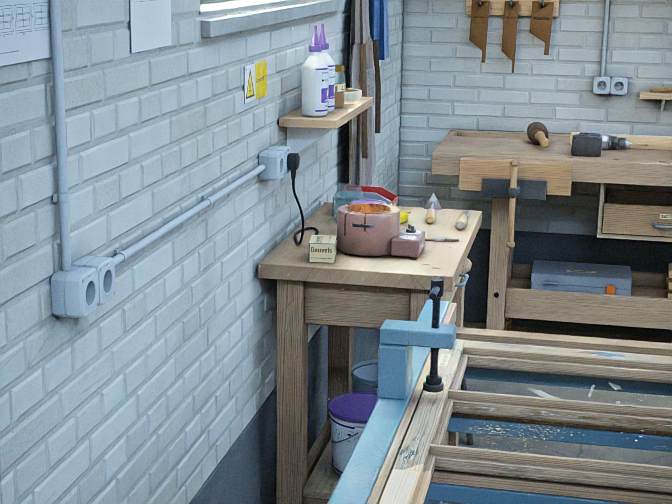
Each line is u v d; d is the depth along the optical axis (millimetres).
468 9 5124
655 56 5029
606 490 1926
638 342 2660
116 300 2155
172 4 2344
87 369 2053
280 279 3050
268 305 3233
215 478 2841
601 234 4688
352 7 3967
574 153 4619
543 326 5407
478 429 2262
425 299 3023
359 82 4014
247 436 3104
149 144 2270
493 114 5227
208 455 2784
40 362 1869
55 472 1947
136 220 2225
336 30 3872
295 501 3235
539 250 5328
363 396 3407
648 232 4634
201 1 2997
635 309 4746
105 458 2156
